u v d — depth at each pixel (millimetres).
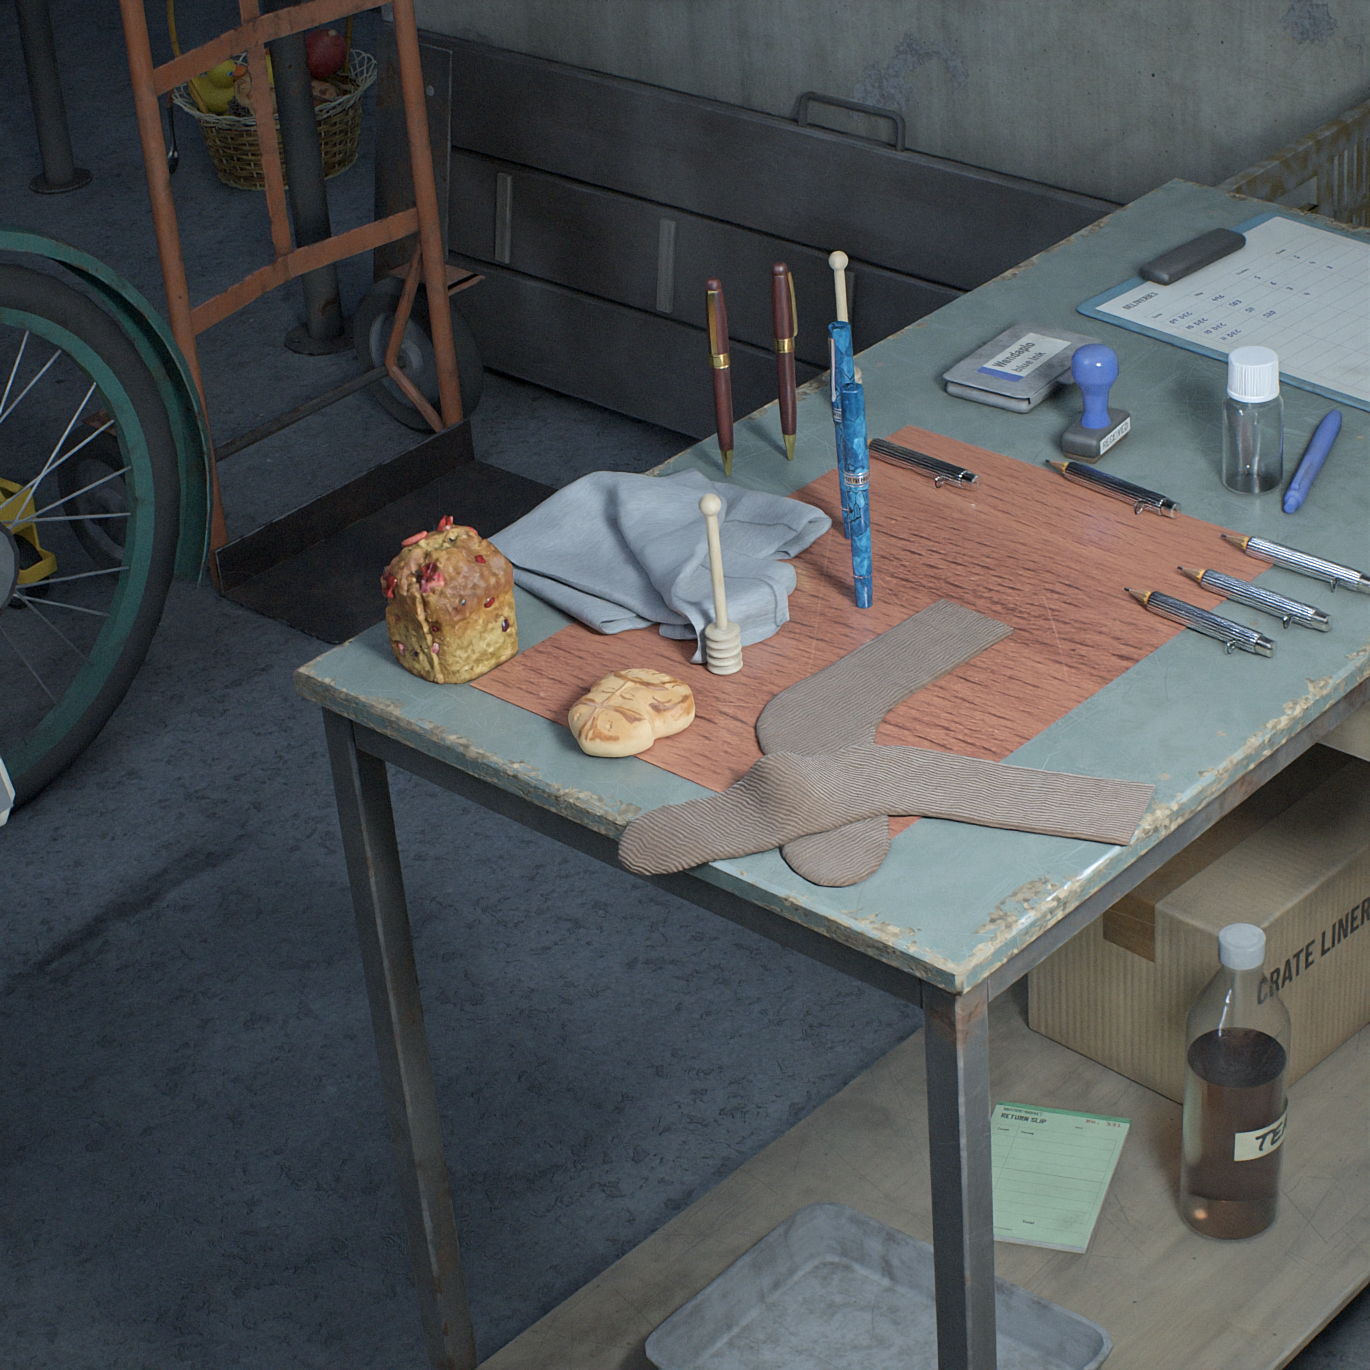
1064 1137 2302
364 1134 2742
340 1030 2874
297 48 3956
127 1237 2644
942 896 1621
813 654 1836
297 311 4263
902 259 3452
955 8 3326
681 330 3708
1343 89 3029
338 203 4586
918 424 2080
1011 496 1983
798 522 1951
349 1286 2572
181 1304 2566
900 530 1955
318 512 3660
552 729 1789
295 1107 2781
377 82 3947
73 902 3084
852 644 1842
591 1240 2600
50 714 3243
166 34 5323
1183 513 1949
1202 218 2339
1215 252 2255
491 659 1846
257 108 3474
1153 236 2316
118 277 3099
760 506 1977
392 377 3834
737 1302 2156
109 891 3096
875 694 1785
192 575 3327
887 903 1619
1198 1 3103
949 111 3396
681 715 1765
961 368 2113
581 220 3772
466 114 3858
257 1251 2618
